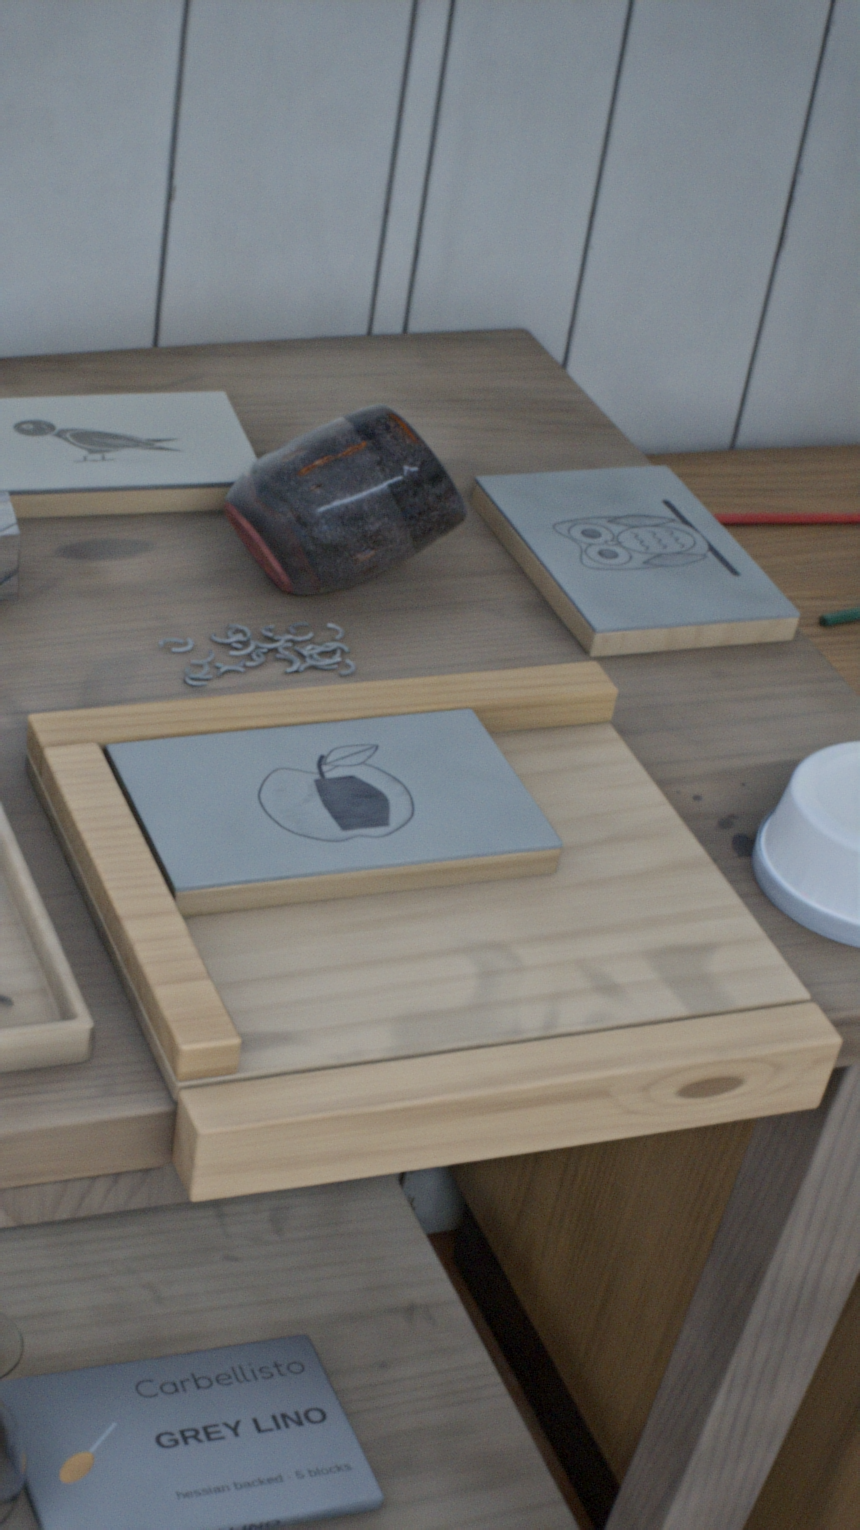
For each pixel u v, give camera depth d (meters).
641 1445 1.356
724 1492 1.331
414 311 1.438
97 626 1.179
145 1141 0.946
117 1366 1.660
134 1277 1.744
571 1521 1.606
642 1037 0.968
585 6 1.315
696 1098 0.976
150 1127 0.941
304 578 1.178
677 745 1.140
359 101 1.326
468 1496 1.617
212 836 1.016
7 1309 1.712
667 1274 1.630
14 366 1.376
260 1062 0.942
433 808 1.041
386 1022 0.964
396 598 1.217
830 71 1.384
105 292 1.375
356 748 1.069
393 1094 0.934
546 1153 1.794
